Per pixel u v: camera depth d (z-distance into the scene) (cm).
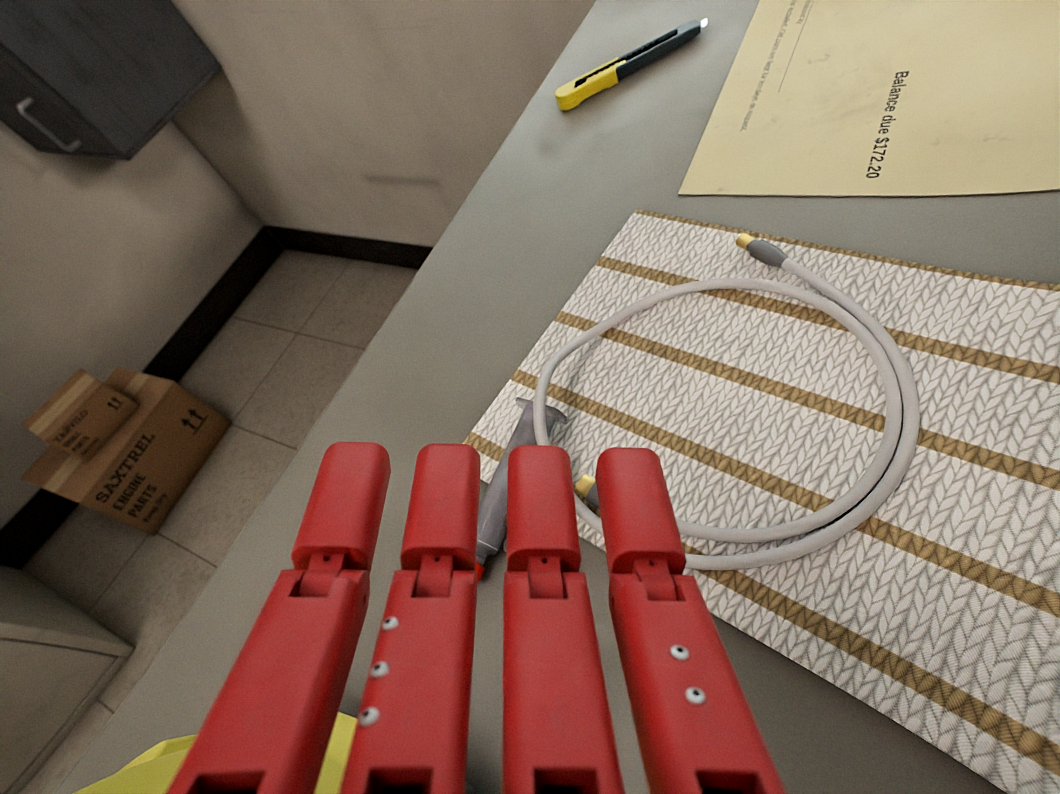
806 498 27.8
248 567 36.6
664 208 41.0
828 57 43.3
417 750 8.1
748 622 25.9
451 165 132.2
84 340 162.9
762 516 28.0
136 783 19.7
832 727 23.4
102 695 134.0
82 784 32.8
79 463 146.4
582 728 8.5
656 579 11.5
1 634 117.9
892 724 23.0
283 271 198.0
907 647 23.7
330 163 152.0
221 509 151.4
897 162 36.4
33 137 139.8
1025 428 26.5
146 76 127.8
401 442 37.8
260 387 171.2
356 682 30.6
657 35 52.2
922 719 22.6
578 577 11.5
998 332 29.0
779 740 23.7
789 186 38.2
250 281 197.1
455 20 101.7
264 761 8.0
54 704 128.0
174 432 153.9
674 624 10.3
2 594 134.8
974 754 21.9
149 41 127.4
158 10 127.9
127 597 146.3
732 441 30.3
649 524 12.3
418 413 38.6
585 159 46.6
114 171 160.8
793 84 43.0
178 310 180.9
